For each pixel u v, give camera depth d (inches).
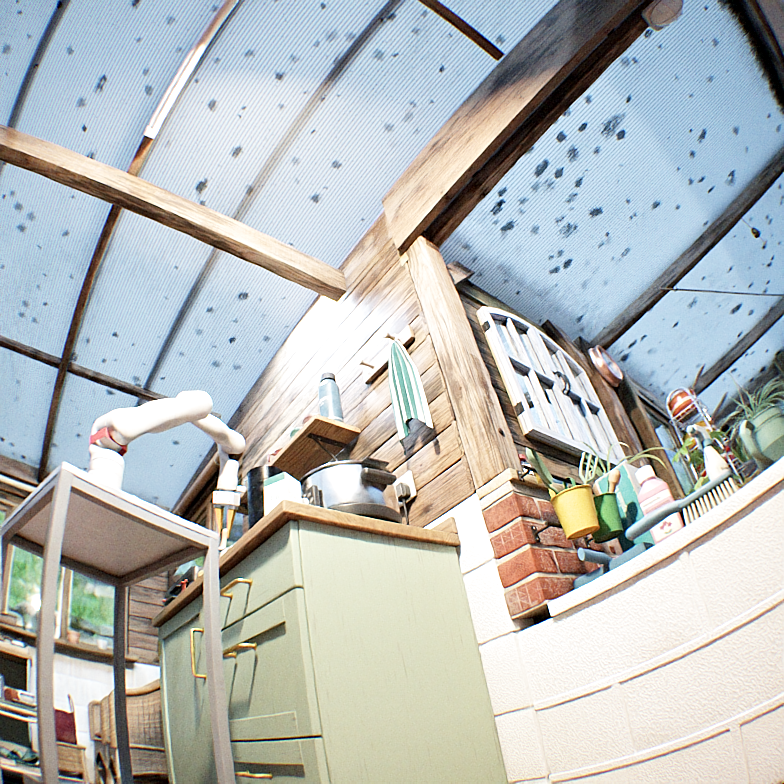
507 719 37.43
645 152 72.48
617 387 107.91
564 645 36.97
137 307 91.90
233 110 69.48
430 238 77.23
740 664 24.16
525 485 49.66
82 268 82.25
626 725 28.95
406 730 32.51
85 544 38.69
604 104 65.32
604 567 41.23
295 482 46.01
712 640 26.82
